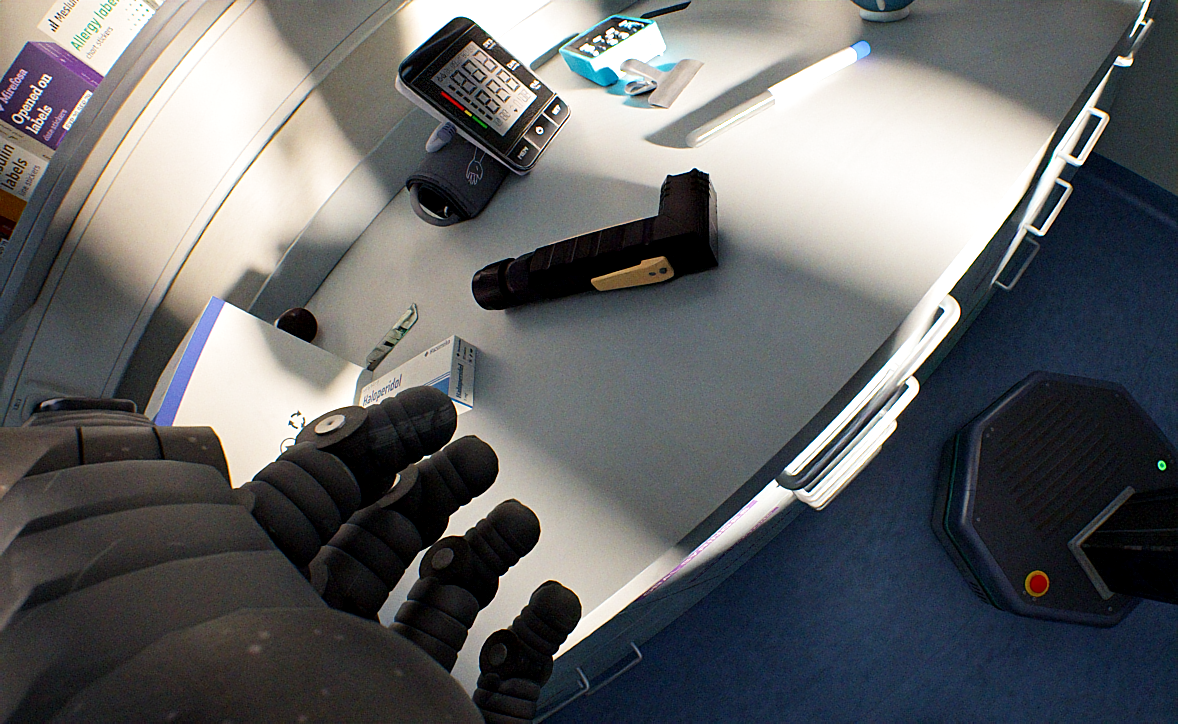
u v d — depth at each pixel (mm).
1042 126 166
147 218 235
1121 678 480
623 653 718
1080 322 841
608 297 216
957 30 225
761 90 258
